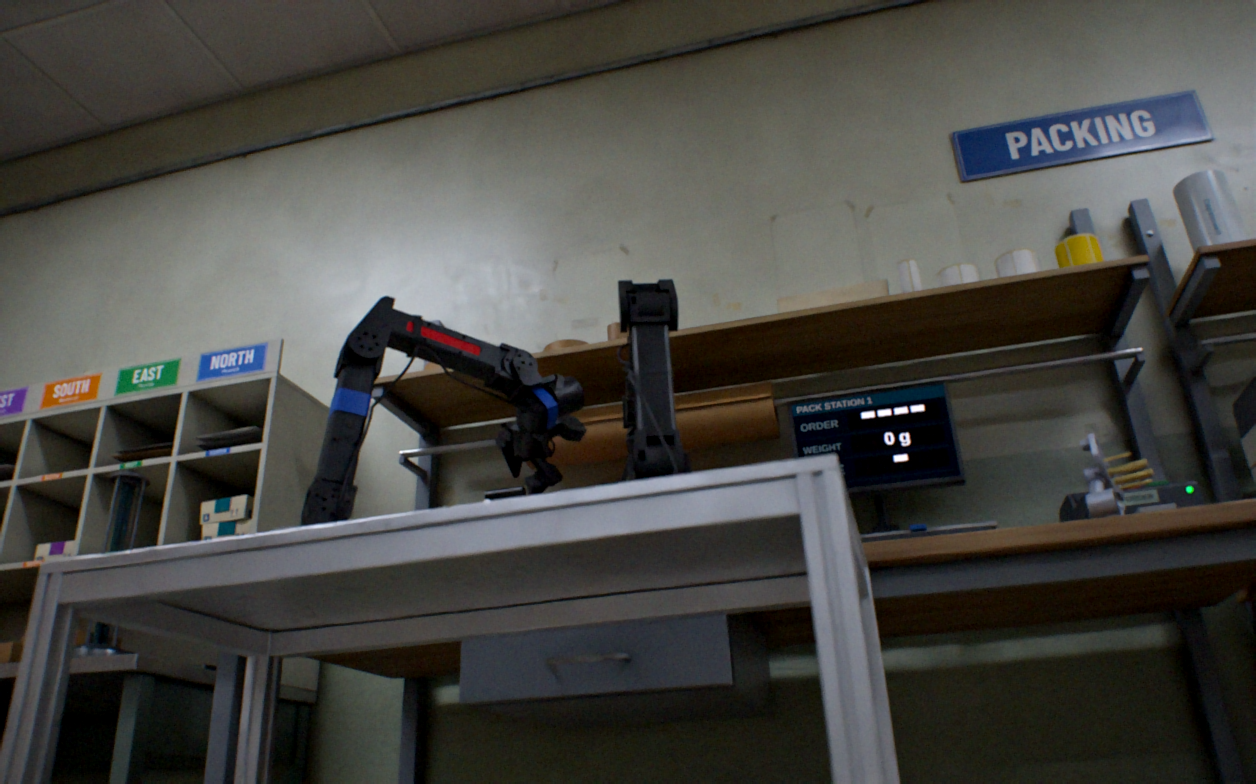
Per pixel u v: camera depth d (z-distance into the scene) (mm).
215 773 1487
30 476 2419
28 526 2390
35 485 2377
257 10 2909
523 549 944
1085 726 1829
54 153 3416
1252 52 2316
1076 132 2345
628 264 2547
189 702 1855
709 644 1354
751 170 2565
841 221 2427
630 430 1596
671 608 1290
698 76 2746
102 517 2326
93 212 3216
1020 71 2469
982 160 2382
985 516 2040
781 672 2021
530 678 1403
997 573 1310
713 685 1333
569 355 2112
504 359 1513
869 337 2093
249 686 1435
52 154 3417
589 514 929
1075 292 1943
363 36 3034
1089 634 1893
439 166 2870
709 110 2685
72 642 1098
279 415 2272
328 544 1006
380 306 1430
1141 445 1963
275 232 2938
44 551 2323
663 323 1304
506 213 2729
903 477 1915
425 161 2894
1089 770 1796
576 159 2741
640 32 2876
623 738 2051
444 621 1384
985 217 2326
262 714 1411
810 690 1991
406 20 2982
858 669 797
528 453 1557
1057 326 2081
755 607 1264
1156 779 1759
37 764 1032
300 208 2952
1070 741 1825
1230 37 2348
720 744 1995
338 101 3105
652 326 1300
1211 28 2373
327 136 3051
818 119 2574
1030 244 2266
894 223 2385
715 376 2247
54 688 1066
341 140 3027
